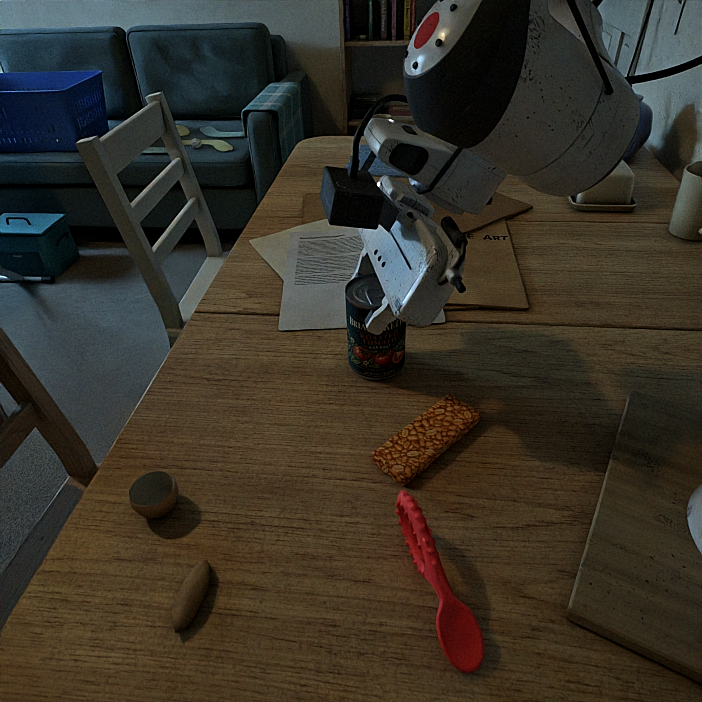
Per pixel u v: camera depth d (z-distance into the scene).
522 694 0.363
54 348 1.950
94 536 0.471
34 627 0.410
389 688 0.369
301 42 2.666
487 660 0.381
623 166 0.947
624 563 0.418
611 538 0.435
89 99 2.369
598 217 0.932
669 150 1.164
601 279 0.772
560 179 0.400
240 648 0.393
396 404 0.586
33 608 0.422
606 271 0.789
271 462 0.529
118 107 2.659
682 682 0.365
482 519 0.470
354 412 0.579
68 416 1.668
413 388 0.605
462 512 0.476
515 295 0.738
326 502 0.490
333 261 0.828
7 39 2.537
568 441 0.536
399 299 0.488
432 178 0.474
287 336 0.691
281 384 0.619
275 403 0.594
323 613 0.411
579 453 0.524
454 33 0.328
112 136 1.049
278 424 0.569
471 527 0.464
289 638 0.397
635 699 0.358
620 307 0.715
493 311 0.718
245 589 0.428
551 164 0.386
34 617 0.417
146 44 2.473
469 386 0.604
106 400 1.720
